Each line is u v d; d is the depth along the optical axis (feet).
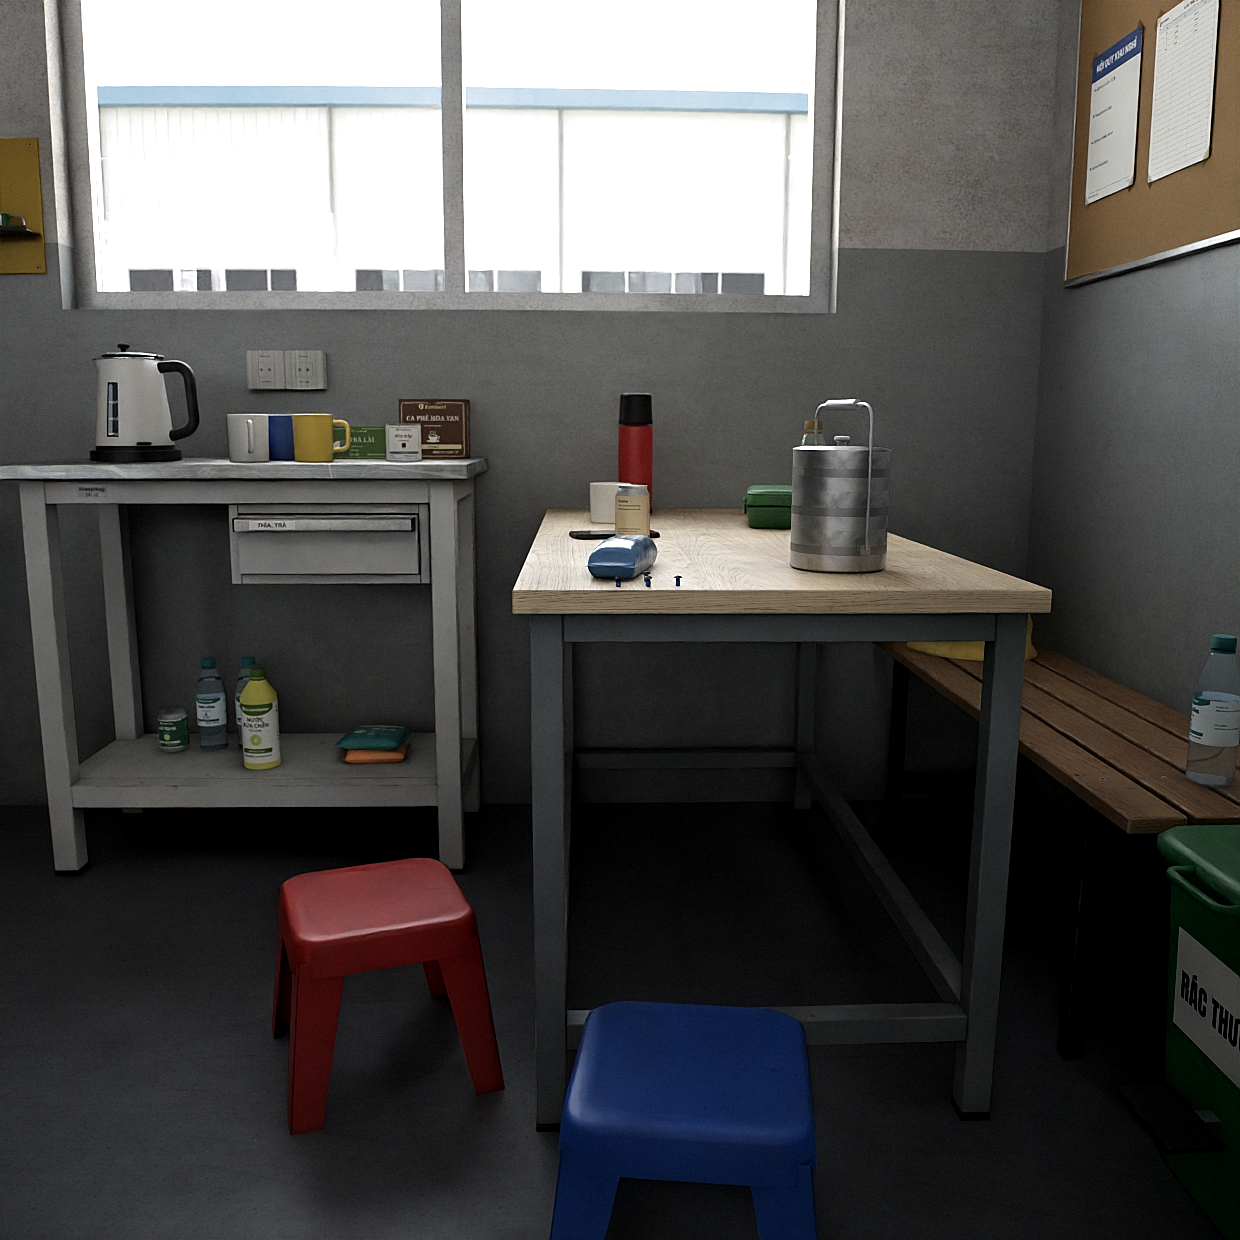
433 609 7.255
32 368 8.264
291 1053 4.817
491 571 8.691
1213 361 6.166
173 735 8.106
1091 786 5.024
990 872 4.666
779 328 8.451
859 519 4.787
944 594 4.374
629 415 7.769
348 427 7.401
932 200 8.327
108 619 8.319
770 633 4.443
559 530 6.761
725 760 8.709
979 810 4.671
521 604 4.310
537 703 4.450
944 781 8.471
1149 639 6.911
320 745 8.357
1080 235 7.709
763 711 8.988
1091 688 6.948
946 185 8.311
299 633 8.714
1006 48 8.149
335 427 7.959
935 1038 4.799
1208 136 6.050
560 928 4.628
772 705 8.982
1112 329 7.370
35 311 8.191
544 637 4.403
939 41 8.122
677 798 9.090
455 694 7.363
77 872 7.471
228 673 8.746
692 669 8.900
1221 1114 4.108
